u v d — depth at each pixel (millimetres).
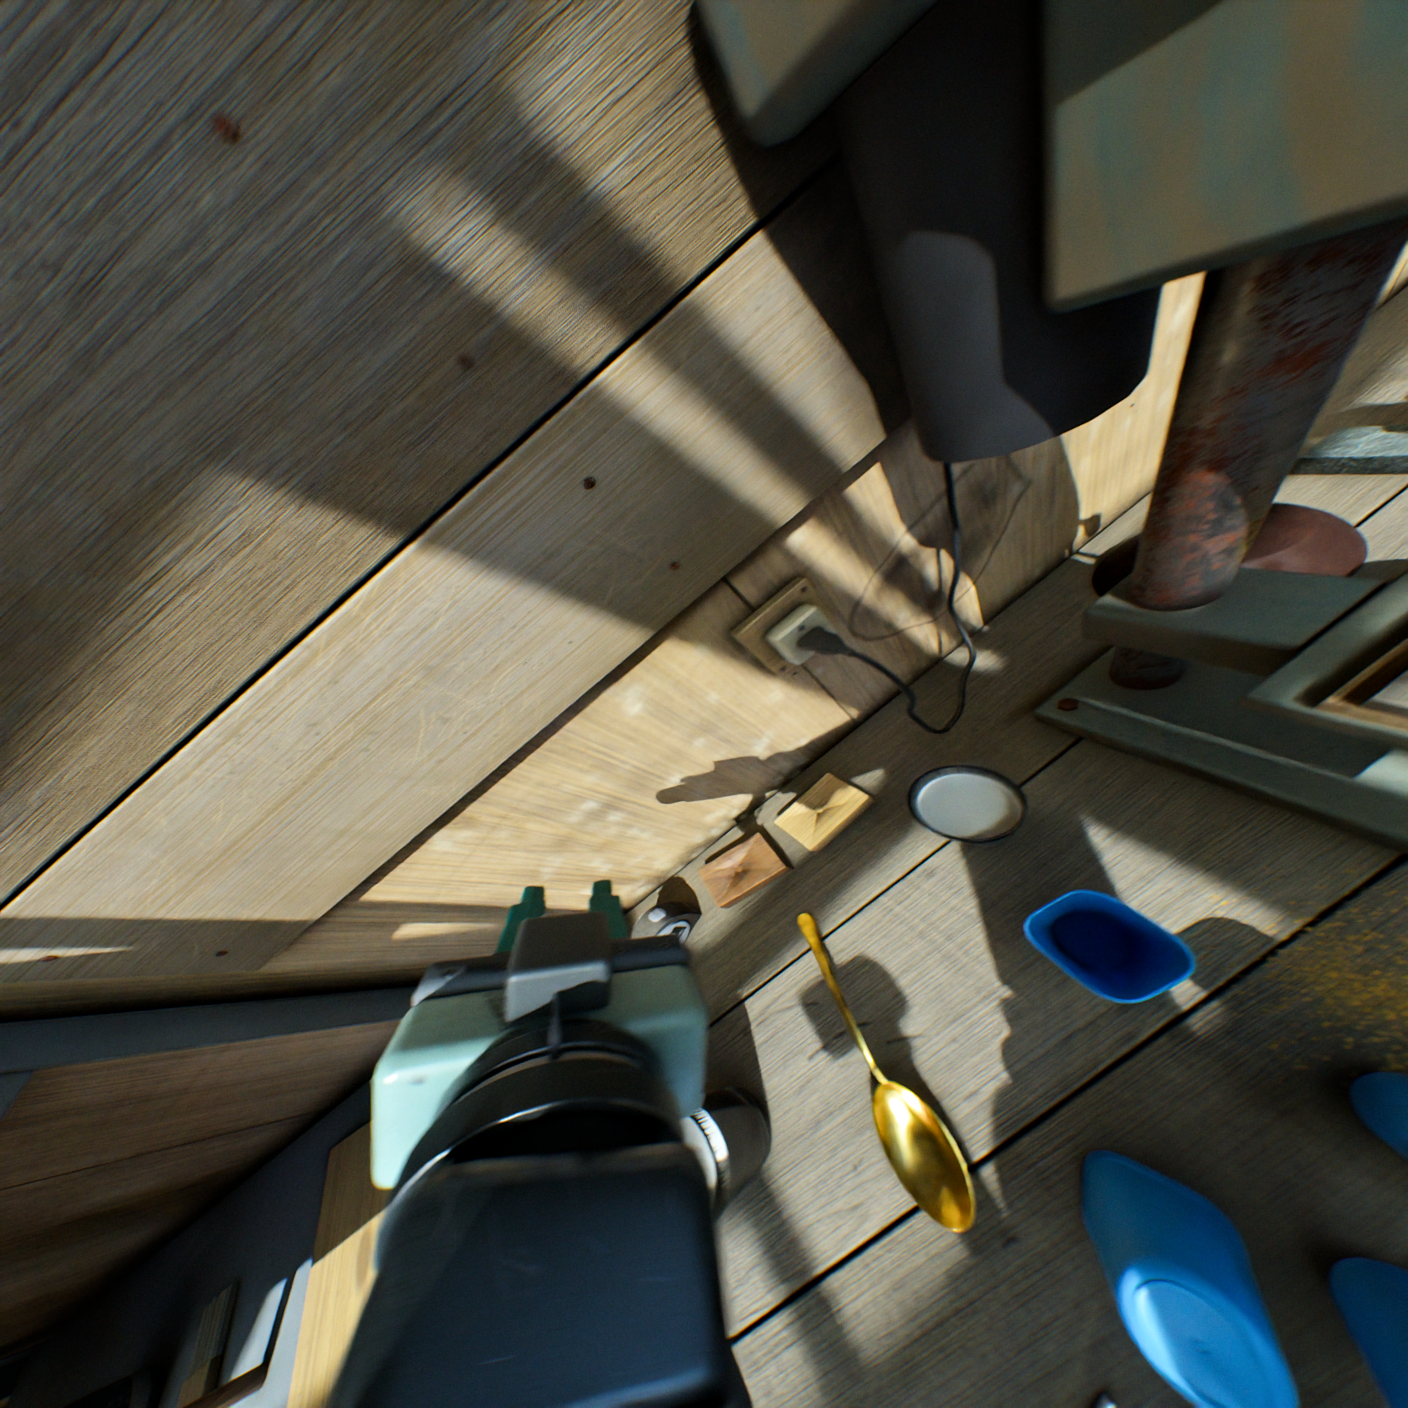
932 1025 342
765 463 262
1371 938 260
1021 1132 291
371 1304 69
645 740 388
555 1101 98
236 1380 357
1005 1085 304
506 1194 83
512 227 161
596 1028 124
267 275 143
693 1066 137
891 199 163
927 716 500
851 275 221
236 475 167
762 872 471
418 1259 73
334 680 226
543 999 131
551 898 472
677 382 215
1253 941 284
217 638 194
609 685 333
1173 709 357
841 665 456
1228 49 99
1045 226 144
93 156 119
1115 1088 278
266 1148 517
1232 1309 176
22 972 245
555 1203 84
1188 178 118
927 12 128
